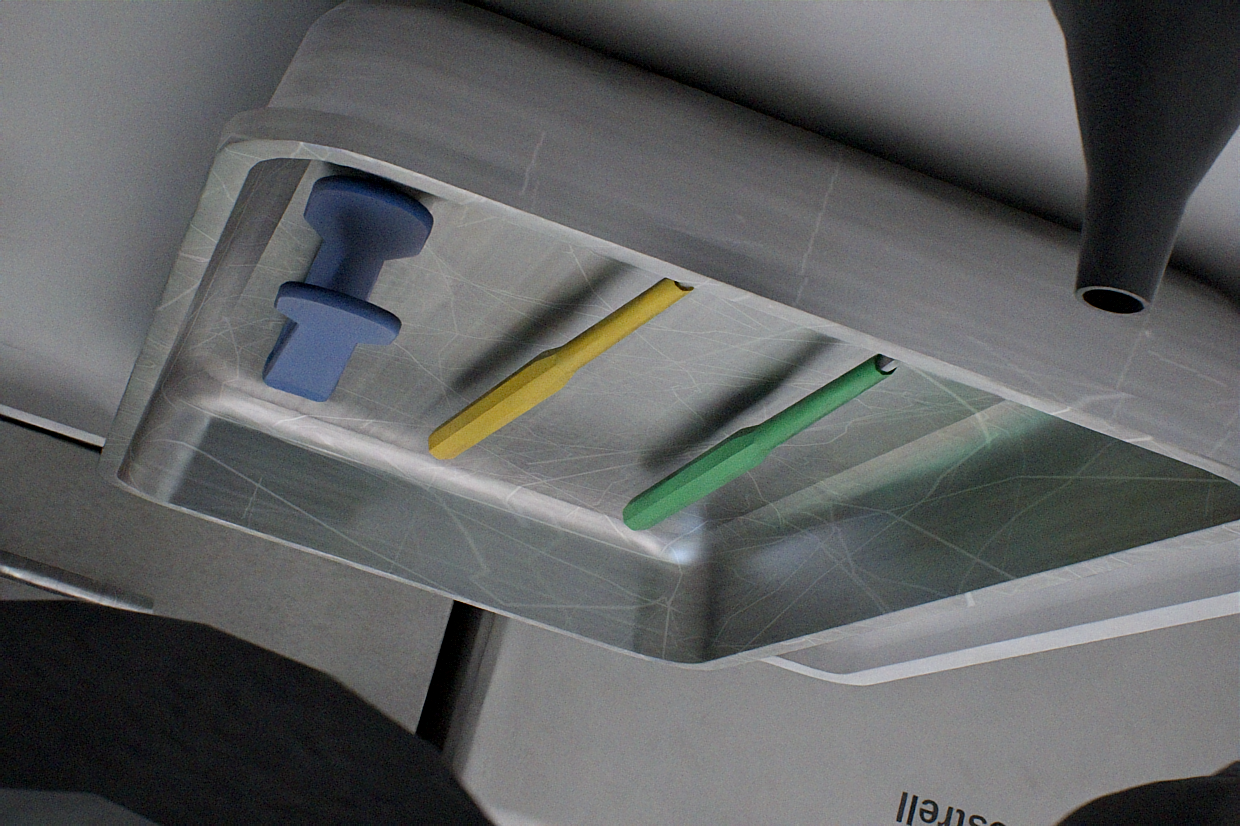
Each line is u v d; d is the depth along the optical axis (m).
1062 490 0.322
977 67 0.235
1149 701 1.222
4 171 0.362
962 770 1.183
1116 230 0.185
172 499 0.459
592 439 0.417
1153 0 0.185
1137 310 0.187
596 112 0.248
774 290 0.244
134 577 1.116
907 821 1.169
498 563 0.473
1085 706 1.211
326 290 0.303
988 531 0.344
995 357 0.250
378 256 0.329
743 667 1.158
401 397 0.426
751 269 0.244
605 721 1.132
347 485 0.467
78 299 0.426
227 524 0.462
